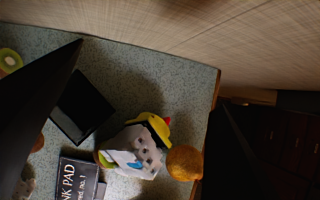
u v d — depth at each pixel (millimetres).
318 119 937
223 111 87
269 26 144
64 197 290
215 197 75
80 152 309
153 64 335
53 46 279
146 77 333
